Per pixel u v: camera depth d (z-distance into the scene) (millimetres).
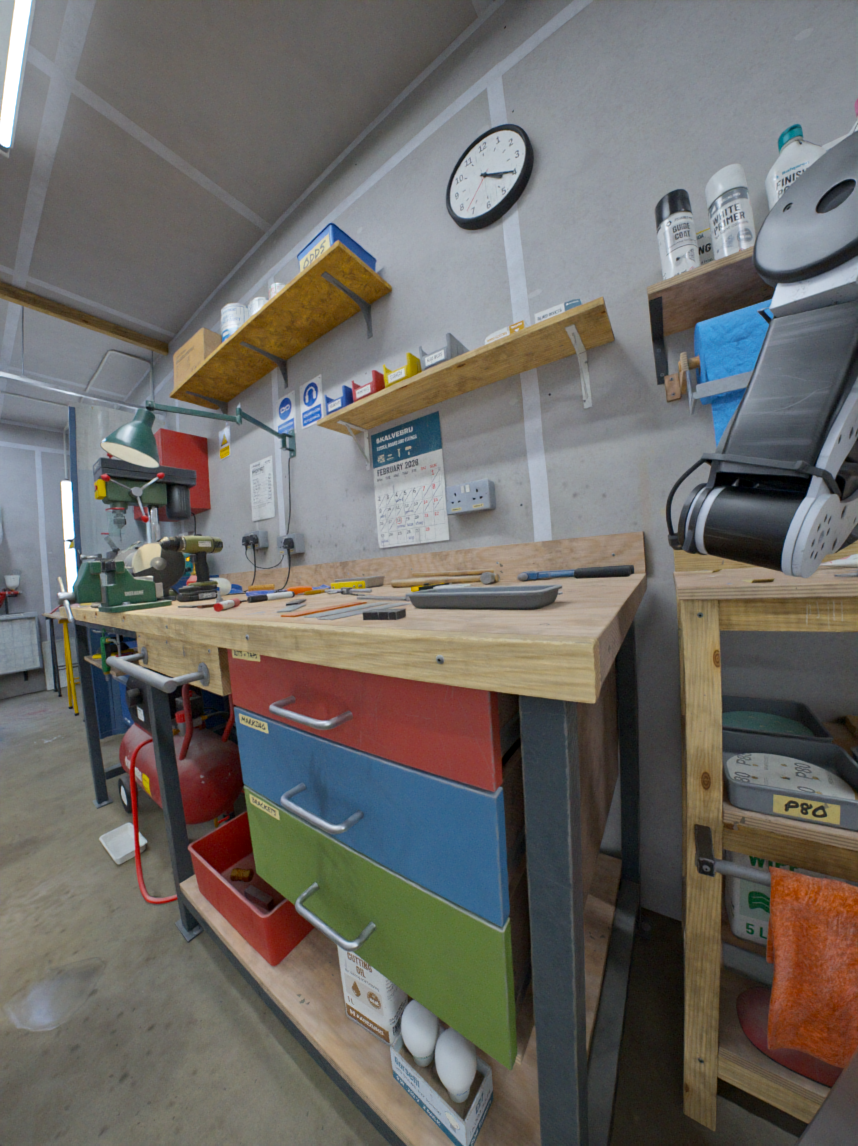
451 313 1105
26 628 3099
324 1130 513
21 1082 562
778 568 233
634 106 778
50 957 798
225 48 1002
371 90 1155
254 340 1433
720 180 596
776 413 227
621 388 848
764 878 391
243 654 539
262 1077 582
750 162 670
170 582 1191
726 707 737
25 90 1019
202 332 1614
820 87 598
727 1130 472
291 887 511
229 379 1704
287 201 1532
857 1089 249
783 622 428
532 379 972
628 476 853
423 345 1172
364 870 411
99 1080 572
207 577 1193
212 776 1175
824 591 393
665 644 824
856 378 211
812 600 410
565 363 920
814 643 667
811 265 212
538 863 297
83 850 1174
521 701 300
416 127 1140
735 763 546
